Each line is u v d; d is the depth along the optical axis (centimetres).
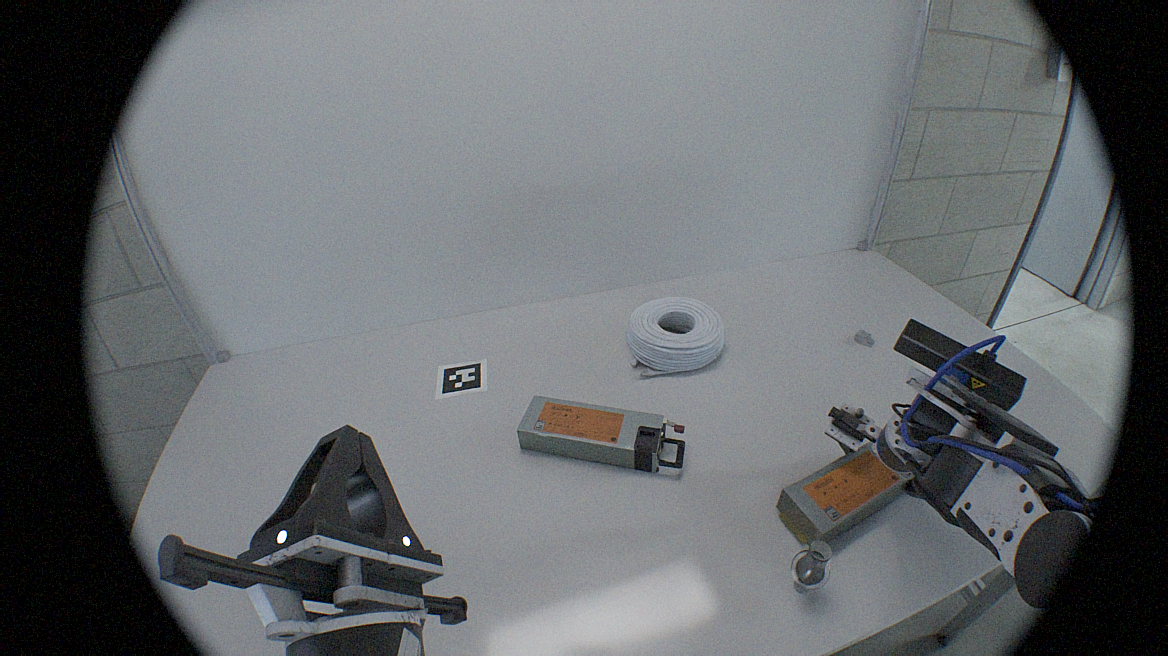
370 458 23.3
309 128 67.5
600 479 60.2
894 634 100.5
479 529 54.7
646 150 84.5
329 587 16.9
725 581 48.6
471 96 71.8
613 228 91.6
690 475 60.2
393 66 66.3
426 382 76.7
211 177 66.6
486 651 43.3
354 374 78.9
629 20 71.6
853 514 50.0
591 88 76.0
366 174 73.8
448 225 82.4
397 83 67.8
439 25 65.0
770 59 80.8
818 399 70.6
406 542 22.1
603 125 80.0
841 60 84.1
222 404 72.8
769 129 88.6
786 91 85.0
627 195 88.5
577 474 61.0
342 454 21.3
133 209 63.1
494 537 53.8
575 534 53.9
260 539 16.4
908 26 83.2
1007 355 76.6
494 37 68.0
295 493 19.5
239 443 65.7
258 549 16.2
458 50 67.6
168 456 63.0
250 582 14.1
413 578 21.3
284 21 58.6
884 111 92.8
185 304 74.2
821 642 42.5
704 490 58.3
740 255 103.8
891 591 46.0
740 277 101.8
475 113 73.4
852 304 91.7
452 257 86.0
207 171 65.9
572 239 90.5
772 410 69.1
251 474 61.0
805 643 42.6
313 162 70.4
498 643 43.9
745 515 55.1
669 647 43.3
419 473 61.6
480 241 85.7
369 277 83.6
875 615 44.1
